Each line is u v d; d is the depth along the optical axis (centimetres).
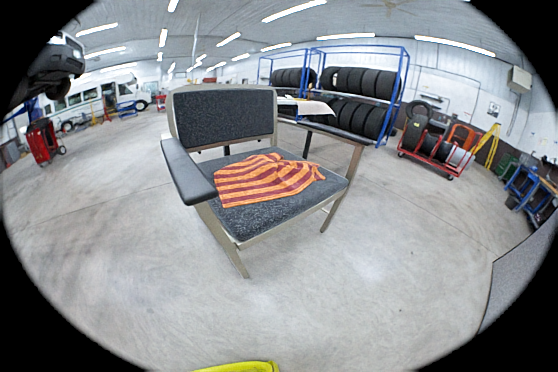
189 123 52.1
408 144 192.3
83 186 89.2
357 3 160.9
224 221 37.2
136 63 617.8
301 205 44.4
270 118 74.0
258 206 42.4
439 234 78.8
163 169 133.9
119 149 171.6
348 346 22.4
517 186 125.4
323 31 424.4
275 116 77.2
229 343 24.3
